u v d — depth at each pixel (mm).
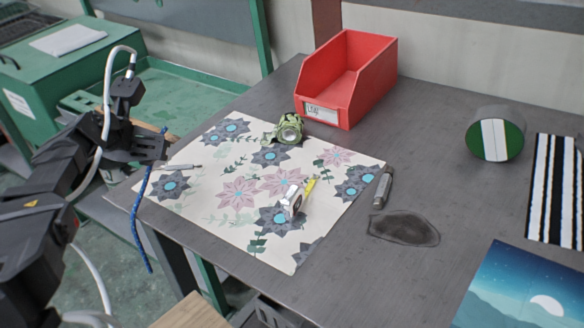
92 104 1458
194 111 1462
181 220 881
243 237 827
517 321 645
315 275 745
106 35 1664
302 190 844
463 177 881
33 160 589
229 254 801
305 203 875
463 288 695
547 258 719
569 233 750
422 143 975
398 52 1183
